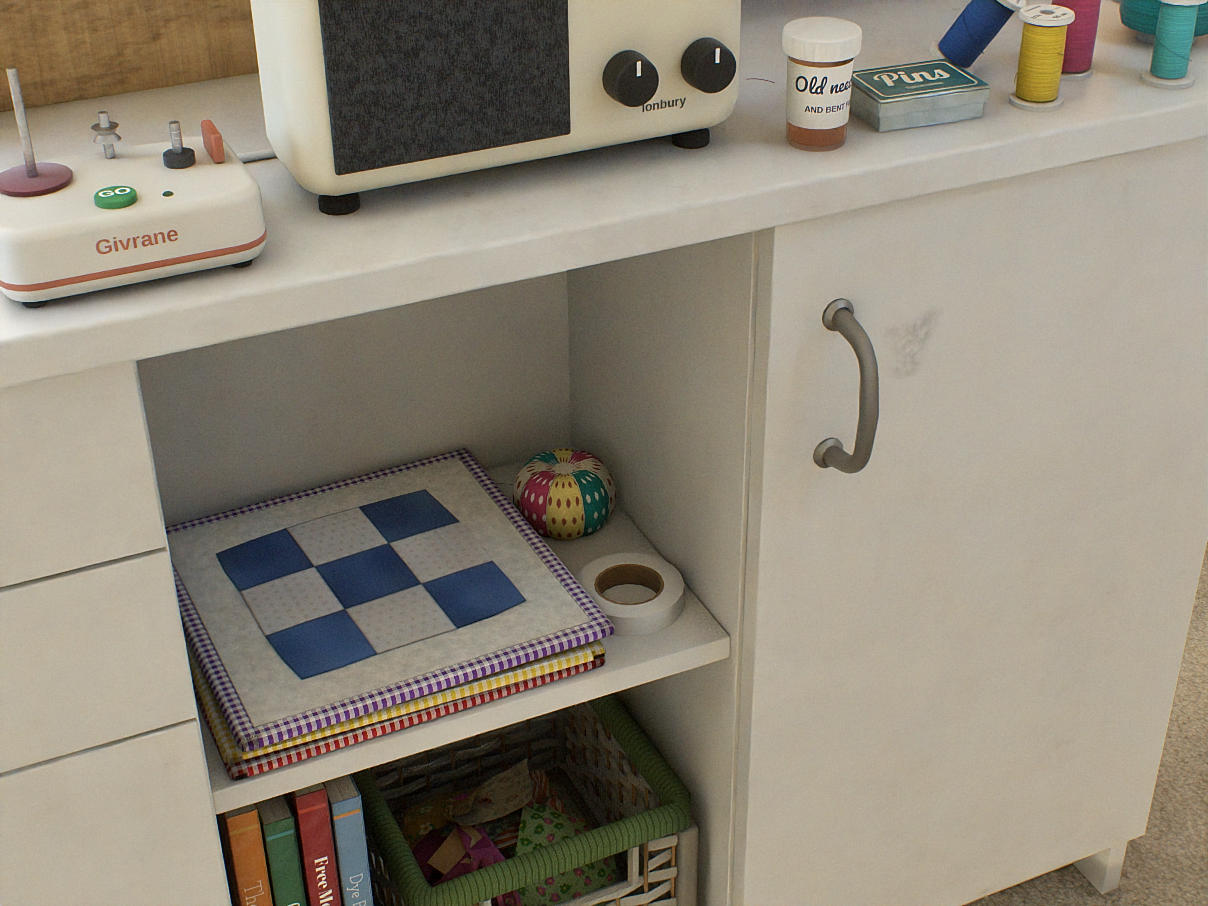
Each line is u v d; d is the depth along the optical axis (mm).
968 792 1285
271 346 1190
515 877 1174
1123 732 1332
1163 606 1276
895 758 1228
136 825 968
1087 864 1477
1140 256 1088
